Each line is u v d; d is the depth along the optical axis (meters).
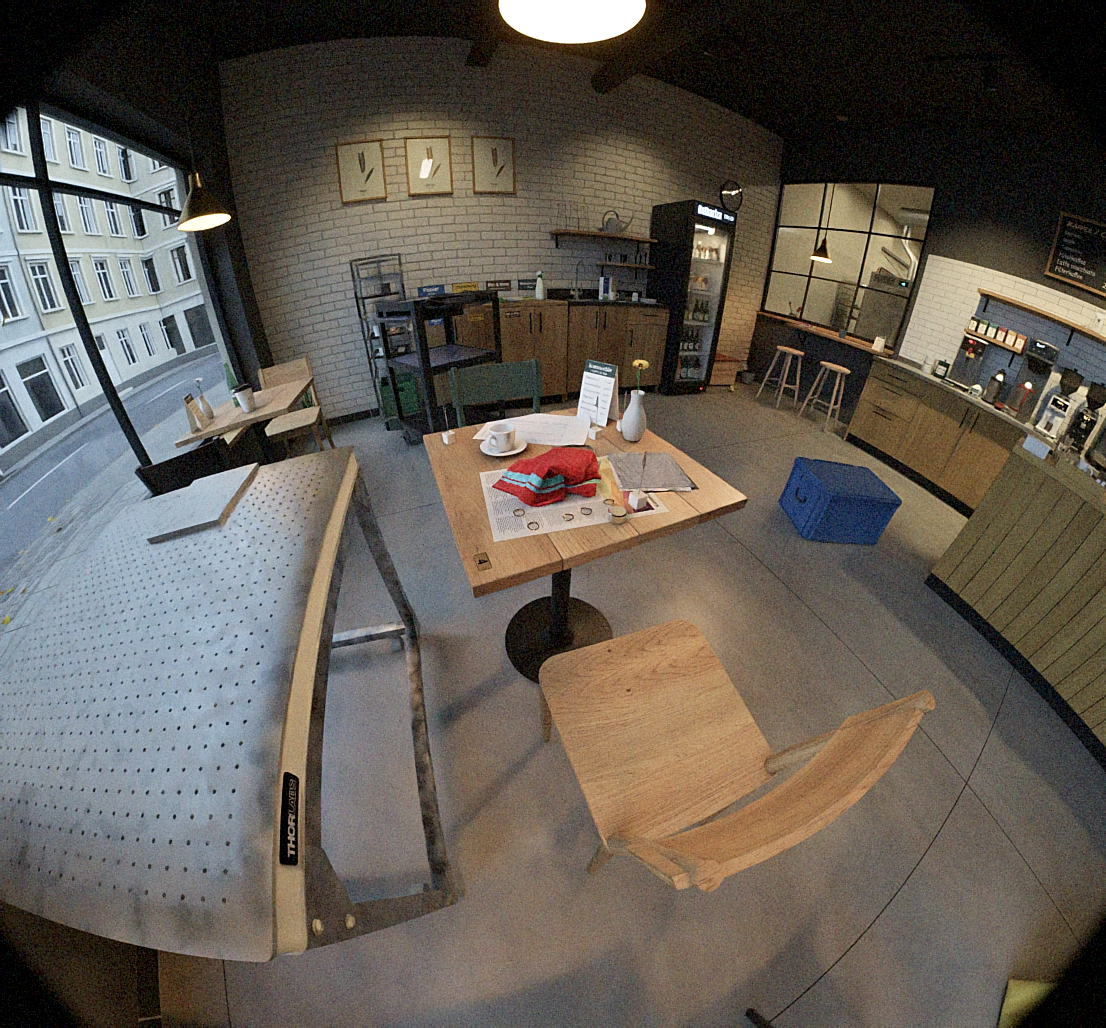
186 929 0.117
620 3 0.245
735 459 2.410
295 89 1.208
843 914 0.491
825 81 1.238
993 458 1.575
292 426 1.843
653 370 3.386
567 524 0.612
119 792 0.181
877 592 1.374
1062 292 0.870
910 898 0.455
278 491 0.625
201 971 0.326
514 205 2.405
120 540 0.501
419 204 2.154
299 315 2.317
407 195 2.075
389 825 0.762
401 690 1.098
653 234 2.842
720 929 0.543
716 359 3.734
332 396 2.847
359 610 1.360
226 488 0.623
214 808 0.203
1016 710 0.755
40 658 0.258
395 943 0.526
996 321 1.472
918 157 1.384
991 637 1.029
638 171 2.463
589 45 1.473
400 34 1.174
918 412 2.093
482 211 2.357
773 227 3.182
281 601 0.406
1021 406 1.293
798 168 2.491
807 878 0.594
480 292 1.780
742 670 1.138
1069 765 0.478
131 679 0.281
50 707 0.212
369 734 0.967
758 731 0.563
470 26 1.202
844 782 0.237
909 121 1.206
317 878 0.229
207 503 0.579
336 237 2.074
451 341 2.477
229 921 0.136
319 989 0.397
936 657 1.049
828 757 0.320
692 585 1.469
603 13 0.272
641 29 1.222
